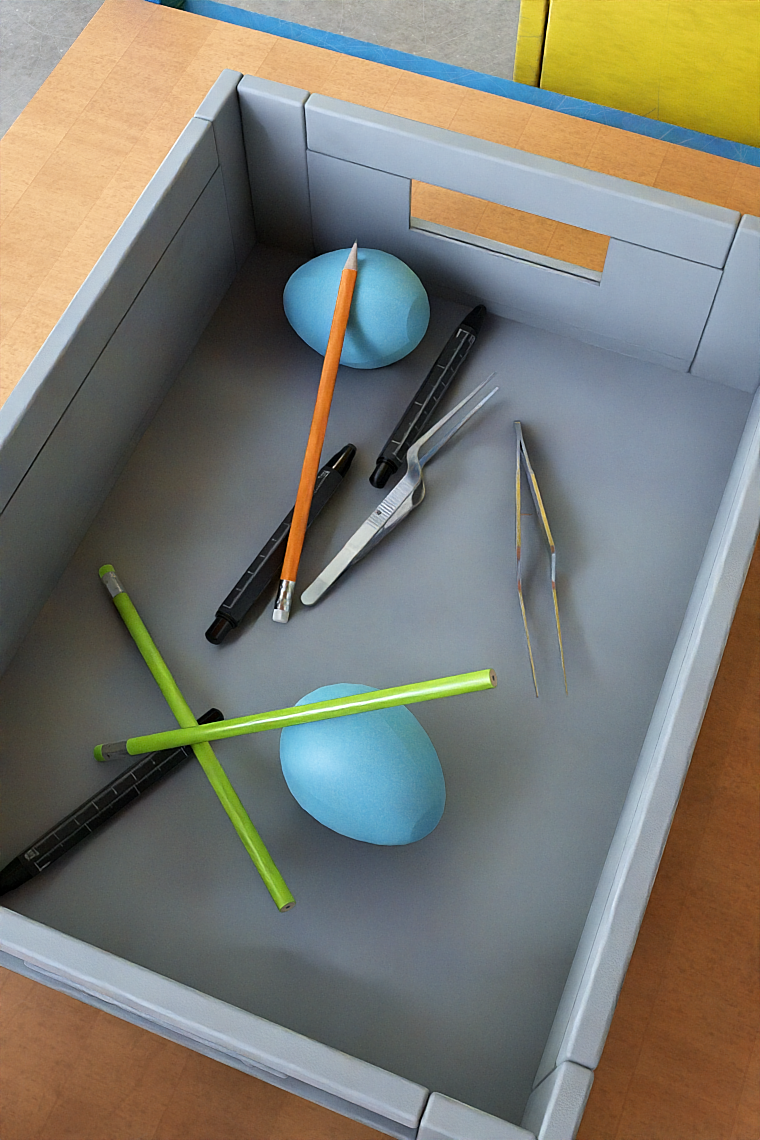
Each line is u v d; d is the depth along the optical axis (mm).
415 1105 388
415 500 609
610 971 406
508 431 631
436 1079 490
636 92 831
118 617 584
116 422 596
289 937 516
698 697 450
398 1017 501
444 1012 502
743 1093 500
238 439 630
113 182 730
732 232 556
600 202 570
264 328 662
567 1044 398
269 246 688
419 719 560
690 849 546
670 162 734
